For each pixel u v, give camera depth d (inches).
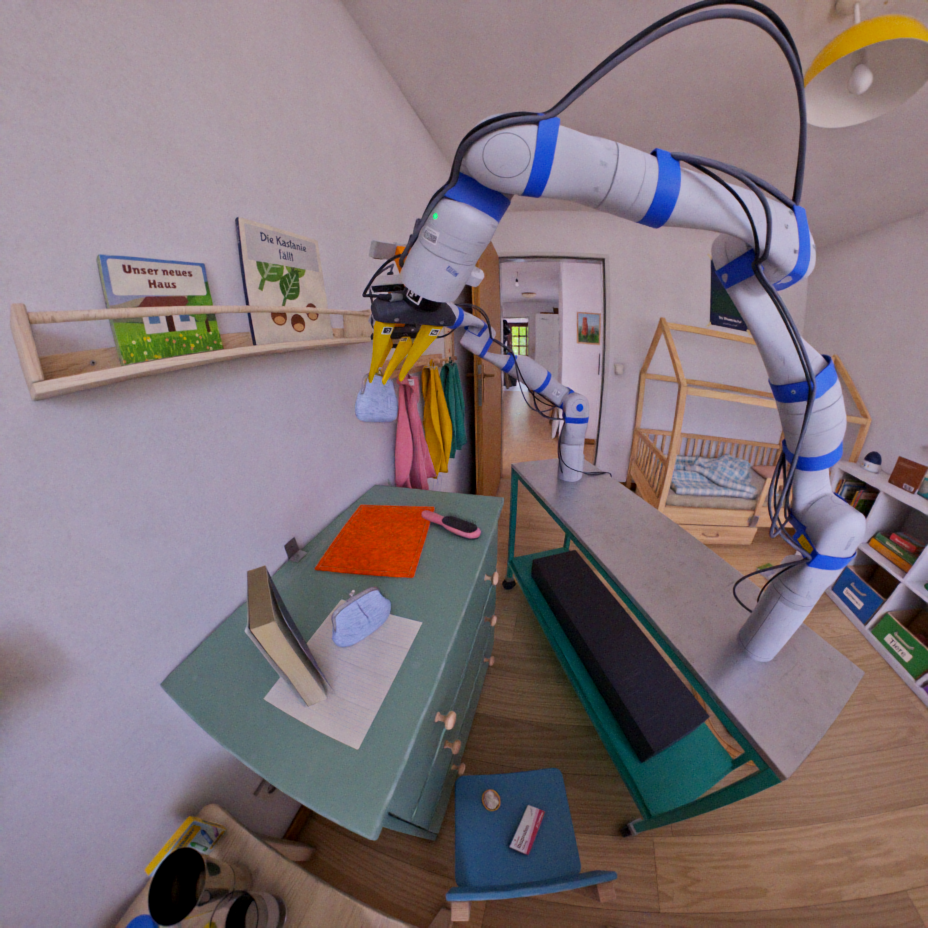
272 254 17.35
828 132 16.12
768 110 17.82
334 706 12.20
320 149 18.29
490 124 5.28
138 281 8.76
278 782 7.83
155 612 11.61
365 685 13.72
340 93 17.16
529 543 77.16
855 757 14.58
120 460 10.14
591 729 31.72
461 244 9.55
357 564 23.71
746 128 22.55
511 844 14.07
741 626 16.83
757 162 28.64
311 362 25.81
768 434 78.78
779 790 15.99
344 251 26.66
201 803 10.37
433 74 23.23
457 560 24.66
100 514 9.02
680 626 18.55
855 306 39.93
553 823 15.74
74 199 4.97
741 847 12.63
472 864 12.94
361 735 10.87
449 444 52.29
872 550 32.30
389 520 30.25
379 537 27.45
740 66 13.70
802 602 11.27
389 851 17.68
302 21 9.78
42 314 4.42
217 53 6.81
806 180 27.05
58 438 6.91
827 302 49.05
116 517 9.90
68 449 7.40
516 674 42.55
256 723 10.25
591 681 32.38
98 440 8.86
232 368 17.35
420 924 11.31
